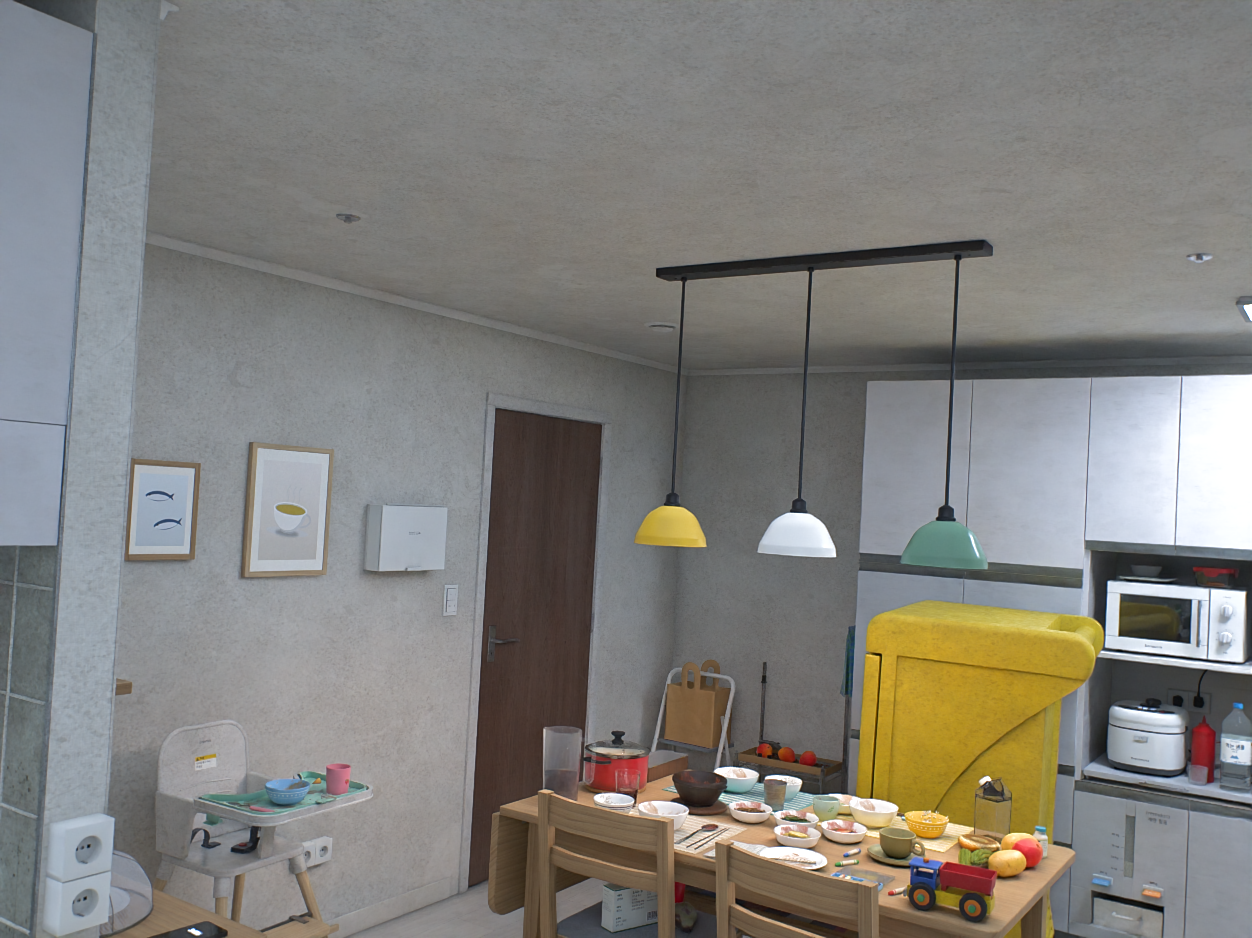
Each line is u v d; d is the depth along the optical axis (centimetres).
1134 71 176.0
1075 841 418.0
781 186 248.6
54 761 158.5
